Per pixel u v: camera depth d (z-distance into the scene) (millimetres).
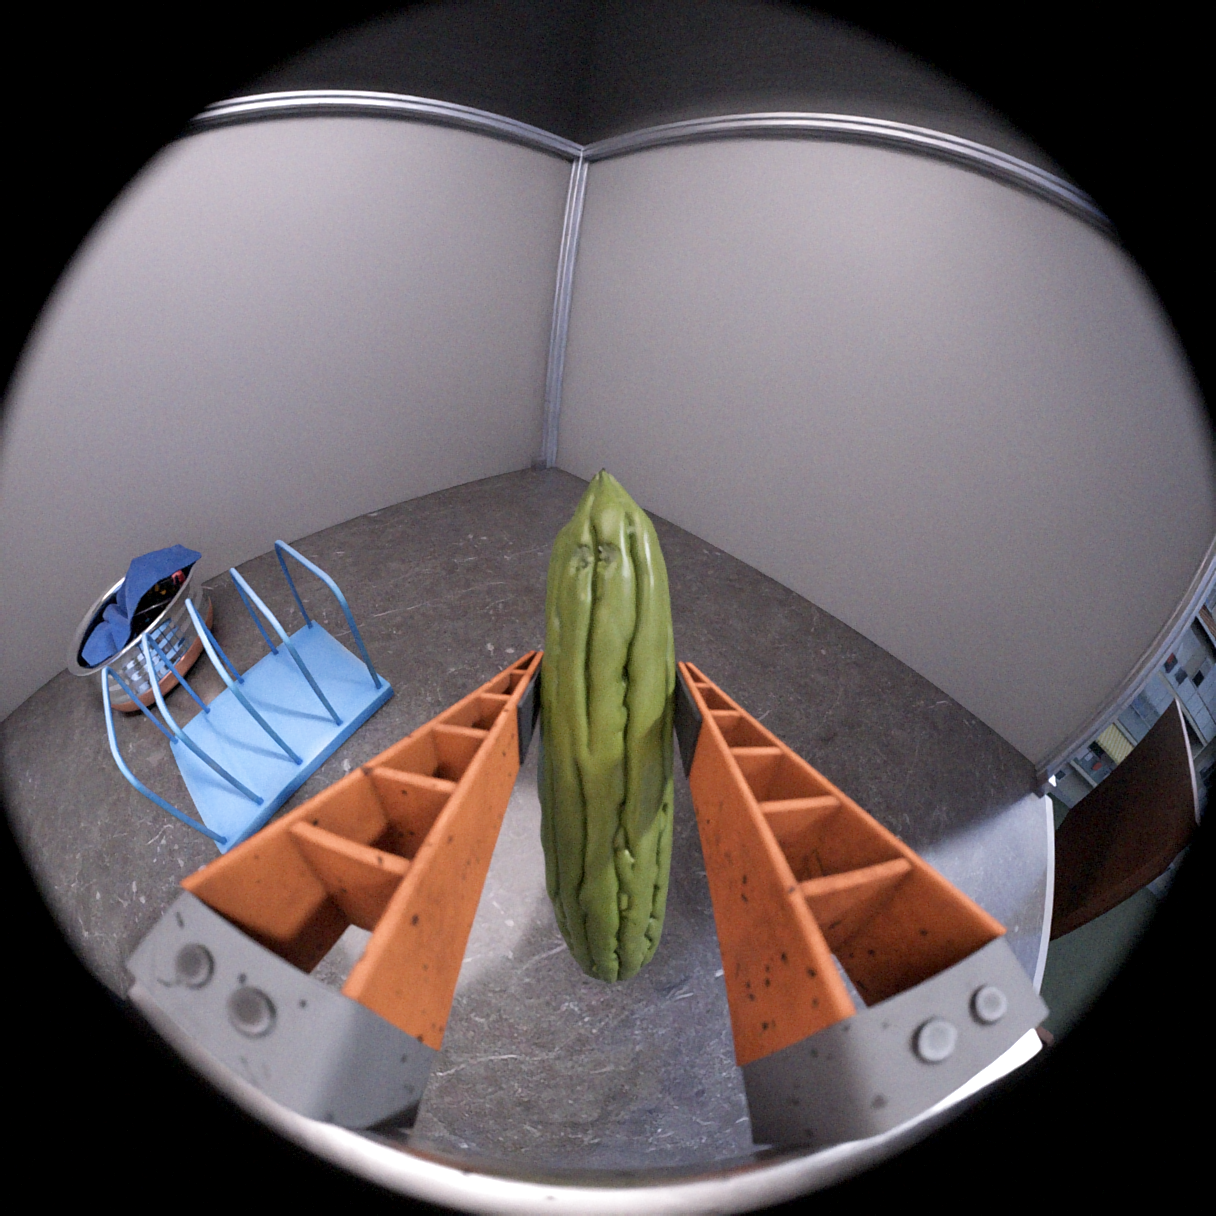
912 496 396
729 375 513
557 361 718
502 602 482
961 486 336
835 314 354
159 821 149
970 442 303
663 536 680
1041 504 251
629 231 474
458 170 319
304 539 540
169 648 242
